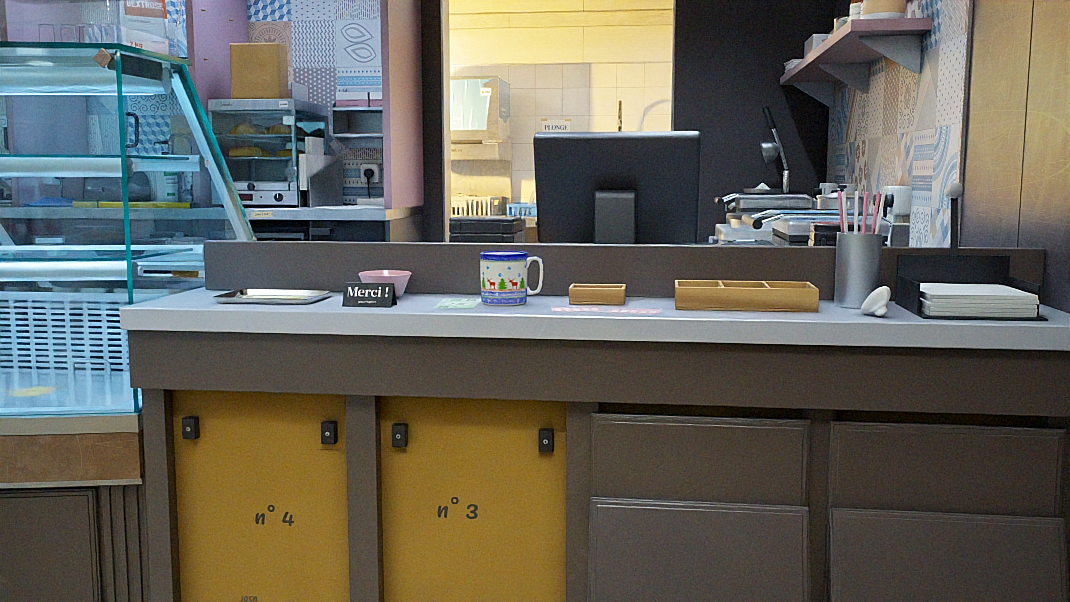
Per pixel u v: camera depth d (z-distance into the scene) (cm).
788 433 162.4
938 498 160.5
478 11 727.5
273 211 375.7
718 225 344.7
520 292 173.6
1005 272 172.5
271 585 183.7
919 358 156.4
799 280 181.2
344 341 168.7
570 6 718.3
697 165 207.8
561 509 174.4
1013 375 154.9
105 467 180.4
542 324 161.6
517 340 164.7
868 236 167.8
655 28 712.3
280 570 183.1
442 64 419.8
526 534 175.9
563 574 175.9
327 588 182.3
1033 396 154.9
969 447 158.9
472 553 177.7
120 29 436.0
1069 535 160.4
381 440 177.3
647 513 164.9
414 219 412.7
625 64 718.2
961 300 157.4
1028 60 185.6
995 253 176.1
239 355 171.6
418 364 167.5
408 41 398.5
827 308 169.9
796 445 162.5
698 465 165.1
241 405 180.0
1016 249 175.5
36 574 186.2
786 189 393.0
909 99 270.0
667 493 166.4
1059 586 155.2
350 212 371.8
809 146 404.5
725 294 166.7
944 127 236.2
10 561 185.5
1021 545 156.9
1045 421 159.6
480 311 166.1
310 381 170.5
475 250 188.5
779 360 159.4
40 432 178.6
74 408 182.9
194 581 185.7
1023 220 186.6
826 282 180.6
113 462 180.4
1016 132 191.1
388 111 373.1
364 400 173.5
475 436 174.9
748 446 163.6
